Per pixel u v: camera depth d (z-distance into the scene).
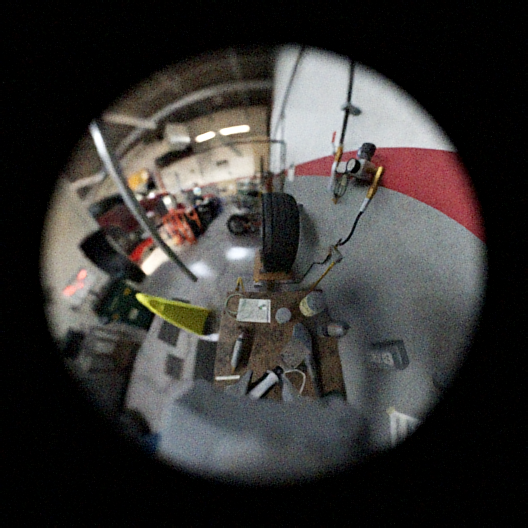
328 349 0.315
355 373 0.174
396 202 0.107
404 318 0.095
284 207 0.417
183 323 0.684
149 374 0.435
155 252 2.293
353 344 0.241
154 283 1.485
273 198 0.427
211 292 1.438
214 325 1.099
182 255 2.092
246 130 2.297
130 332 0.712
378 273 0.196
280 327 0.410
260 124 2.083
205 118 1.471
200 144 2.462
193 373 0.641
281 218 0.411
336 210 0.373
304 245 0.828
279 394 0.205
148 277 1.574
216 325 1.101
